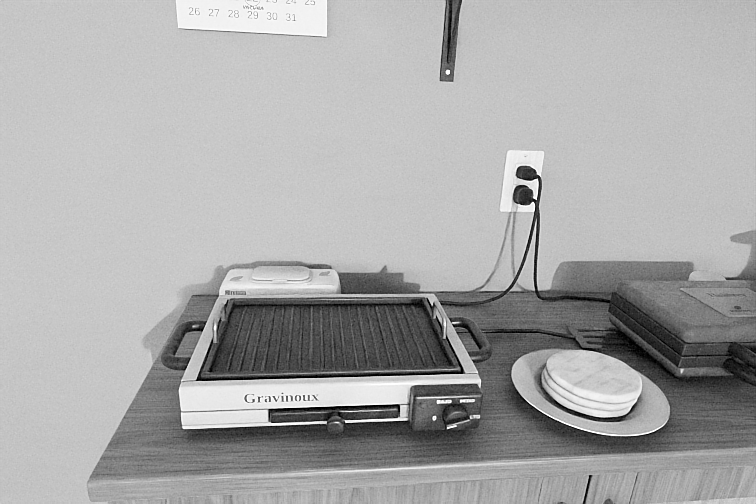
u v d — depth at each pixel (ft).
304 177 2.920
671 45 2.907
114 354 3.160
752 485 2.060
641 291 2.592
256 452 1.790
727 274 3.492
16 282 2.933
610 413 2.002
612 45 2.868
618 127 3.038
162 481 1.659
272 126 2.802
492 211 3.128
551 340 2.682
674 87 2.994
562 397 2.075
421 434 1.921
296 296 2.547
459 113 2.898
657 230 3.310
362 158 2.921
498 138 2.975
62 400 3.227
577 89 2.930
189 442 1.823
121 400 3.276
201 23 2.556
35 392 3.186
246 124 2.782
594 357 2.249
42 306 3.000
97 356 3.151
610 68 2.911
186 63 2.643
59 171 2.752
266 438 1.861
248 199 2.925
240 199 2.920
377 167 2.950
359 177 2.957
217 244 2.995
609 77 2.928
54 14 2.499
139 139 2.744
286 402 1.839
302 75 2.730
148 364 3.211
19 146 2.686
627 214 3.244
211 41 2.621
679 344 2.262
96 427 3.323
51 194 2.788
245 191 2.908
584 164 3.093
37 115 2.645
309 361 2.002
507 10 2.738
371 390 1.864
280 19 2.592
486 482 1.886
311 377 1.891
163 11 2.549
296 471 1.717
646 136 3.078
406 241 3.130
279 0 2.562
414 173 2.988
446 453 1.829
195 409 1.804
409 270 3.199
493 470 1.809
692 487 2.023
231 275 2.809
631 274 3.401
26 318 3.014
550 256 3.283
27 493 3.436
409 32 2.718
